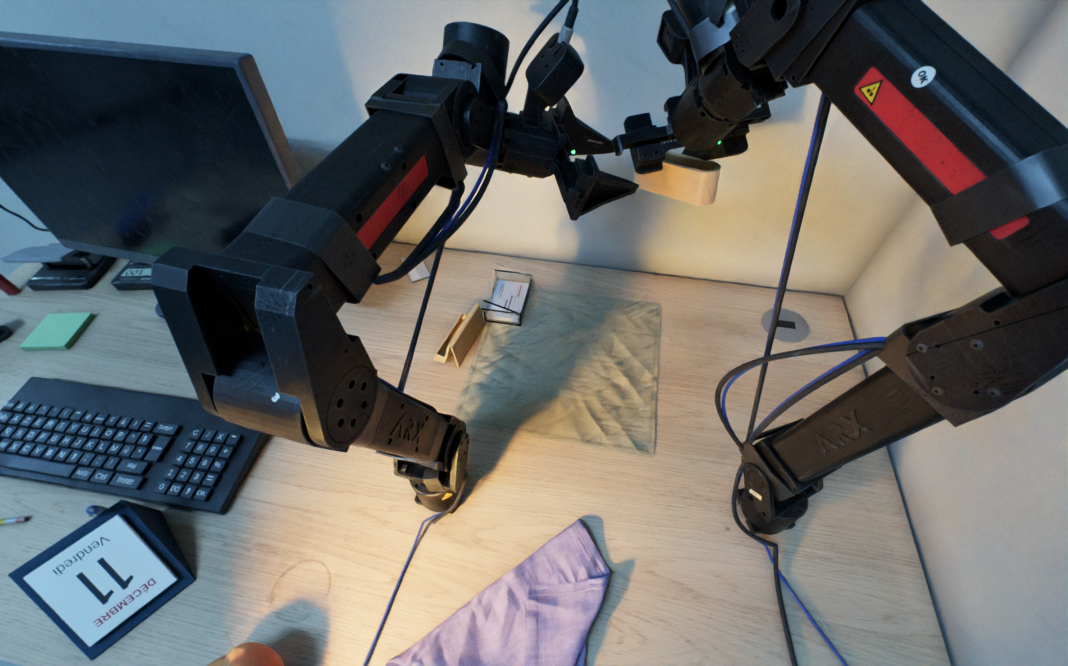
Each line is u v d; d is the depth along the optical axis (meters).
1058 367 0.256
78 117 0.570
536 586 0.525
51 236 1.159
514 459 0.630
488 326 0.781
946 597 0.505
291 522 0.582
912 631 0.498
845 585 0.527
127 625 0.508
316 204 0.267
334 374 0.255
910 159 0.268
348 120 0.743
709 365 0.724
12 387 0.720
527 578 0.529
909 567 0.538
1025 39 0.504
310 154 0.810
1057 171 0.220
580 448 0.639
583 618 0.496
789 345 0.747
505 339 0.763
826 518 0.574
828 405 0.394
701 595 0.523
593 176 0.433
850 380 0.702
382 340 0.767
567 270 0.868
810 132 0.621
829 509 0.581
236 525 0.581
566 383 0.706
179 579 0.534
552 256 0.882
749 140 0.644
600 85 0.627
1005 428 0.463
